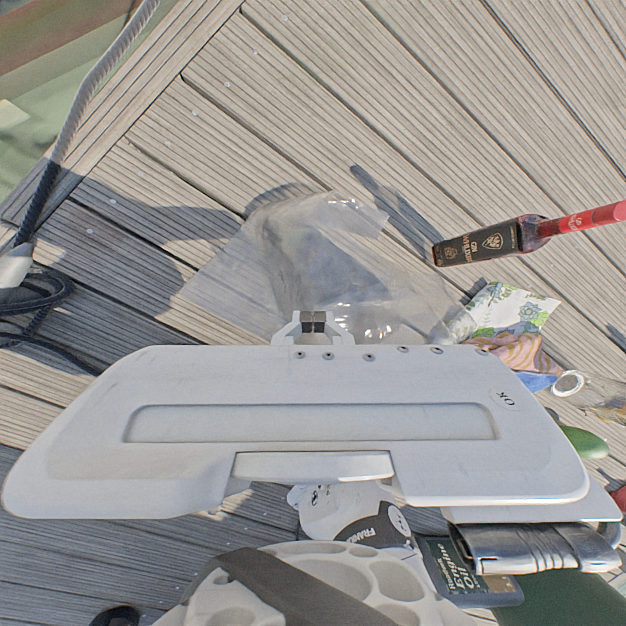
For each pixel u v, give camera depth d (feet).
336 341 0.373
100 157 0.792
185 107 0.777
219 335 0.989
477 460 0.202
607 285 1.191
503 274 1.096
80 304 0.887
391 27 0.802
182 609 0.174
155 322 0.946
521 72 0.886
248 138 0.823
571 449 0.212
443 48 0.832
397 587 0.184
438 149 0.917
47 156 0.761
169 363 0.302
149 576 1.277
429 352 0.324
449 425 0.237
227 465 0.196
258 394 0.261
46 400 0.981
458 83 0.867
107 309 0.904
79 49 2.308
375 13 0.790
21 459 0.187
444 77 0.856
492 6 0.821
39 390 0.949
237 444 0.213
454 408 0.254
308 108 0.825
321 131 0.848
